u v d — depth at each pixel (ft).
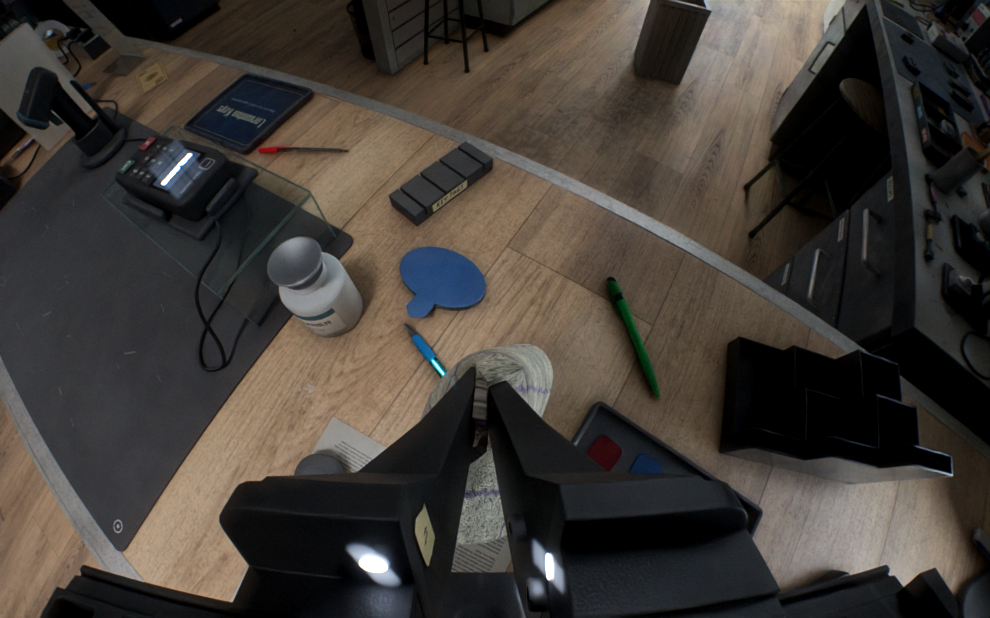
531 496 0.220
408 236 1.409
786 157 4.894
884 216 1.595
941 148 1.498
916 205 1.329
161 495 1.079
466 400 0.333
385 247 1.395
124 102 1.933
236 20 7.315
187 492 1.085
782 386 1.106
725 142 5.261
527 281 1.330
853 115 3.736
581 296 1.306
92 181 1.644
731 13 7.102
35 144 1.891
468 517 0.431
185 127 1.694
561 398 1.183
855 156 4.118
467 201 1.463
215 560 1.011
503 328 1.270
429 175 1.433
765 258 4.468
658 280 1.325
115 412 1.173
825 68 3.546
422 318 1.288
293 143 1.631
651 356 1.224
